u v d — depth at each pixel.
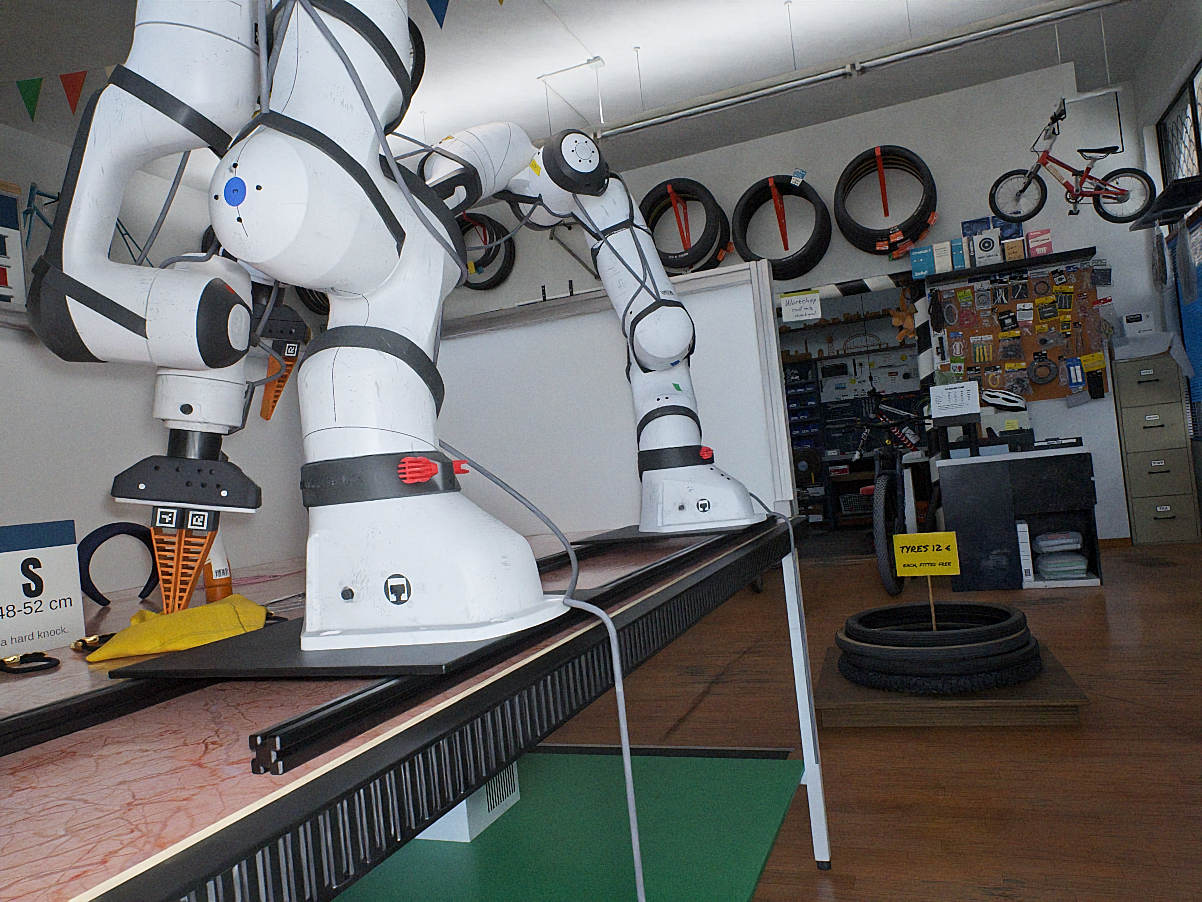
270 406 1.290
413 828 0.445
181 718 0.565
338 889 0.387
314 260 0.631
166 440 1.896
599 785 1.848
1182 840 1.793
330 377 0.661
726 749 2.652
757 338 1.902
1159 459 5.916
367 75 0.669
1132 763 2.221
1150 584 4.566
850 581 5.766
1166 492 5.904
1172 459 5.888
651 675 3.724
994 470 4.845
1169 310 6.312
